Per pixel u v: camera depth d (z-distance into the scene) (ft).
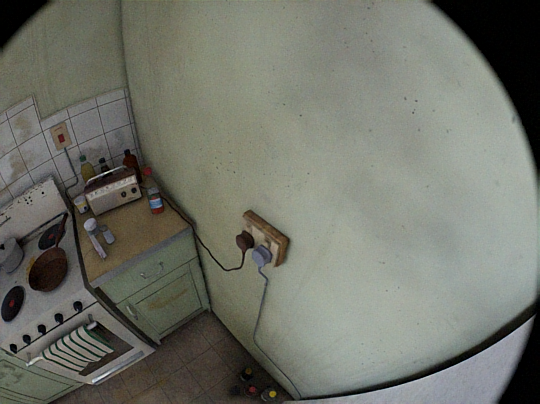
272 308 2.157
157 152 2.746
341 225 1.010
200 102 1.410
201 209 2.399
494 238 0.368
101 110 2.495
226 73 1.054
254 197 1.499
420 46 0.298
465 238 0.487
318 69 0.661
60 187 2.703
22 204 2.107
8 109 1.297
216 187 1.870
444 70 0.287
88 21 1.318
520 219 0.244
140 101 2.403
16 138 1.666
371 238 0.890
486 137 0.280
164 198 3.113
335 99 0.693
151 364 3.941
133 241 2.520
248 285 2.368
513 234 0.284
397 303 0.887
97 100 2.341
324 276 1.292
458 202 0.473
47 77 1.515
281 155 1.105
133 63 2.005
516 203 0.248
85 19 1.259
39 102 1.666
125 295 2.638
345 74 0.591
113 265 2.249
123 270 2.334
